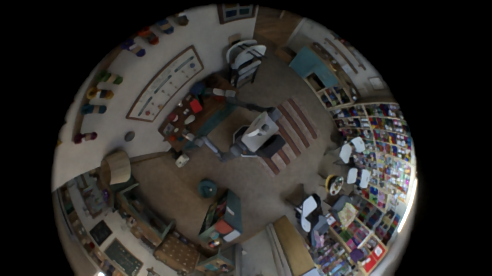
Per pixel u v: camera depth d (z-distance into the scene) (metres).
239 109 1.747
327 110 1.572
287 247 1.796
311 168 2.104
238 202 2.173
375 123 0.552
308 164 2.076
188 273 2.079
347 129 1.390
